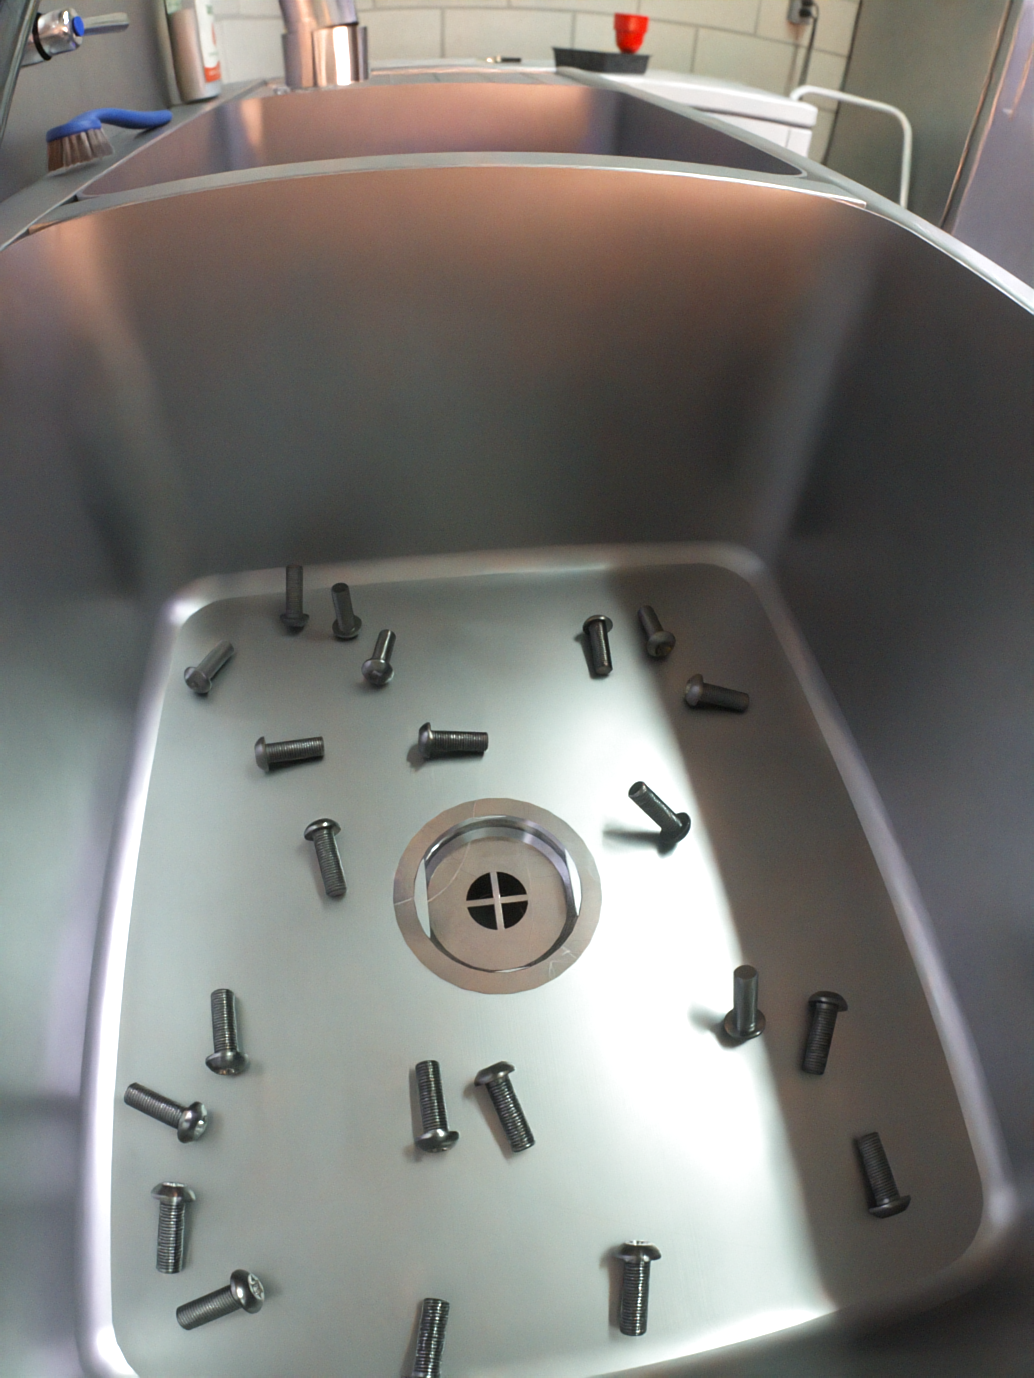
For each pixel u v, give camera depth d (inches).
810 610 17.74
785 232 12.62
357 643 18.24
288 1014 12.71
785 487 17.67
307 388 14.82
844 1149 11.20
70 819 12.64
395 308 13.54
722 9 57.57
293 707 16.99
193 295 12.50
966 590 11.72
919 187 58.11
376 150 25.97
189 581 18.52
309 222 11.70
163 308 12.58
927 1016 12.48
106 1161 10.56
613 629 18.71
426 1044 12.49
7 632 10.79
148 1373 8.50
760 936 13.78
